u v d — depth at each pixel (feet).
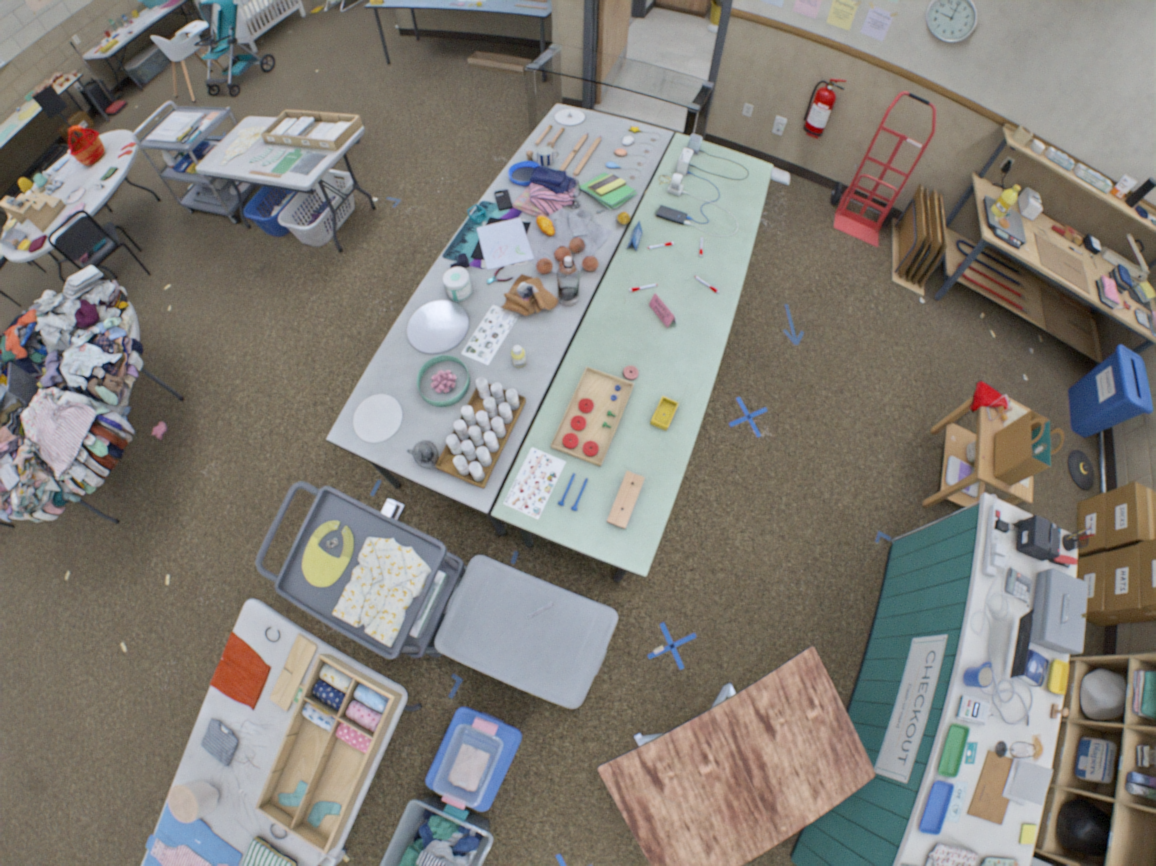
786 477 9.069
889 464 9.124
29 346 6.860
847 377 9.849
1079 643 4.619
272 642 5.726
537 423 6.854
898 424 9.446
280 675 5.532
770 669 7.789
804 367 9.929
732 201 8.436
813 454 9.228
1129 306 7.876
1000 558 5.241
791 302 10.536
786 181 11.954
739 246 8.020
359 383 7.105
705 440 9.355
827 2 7.782
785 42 9.048
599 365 7.169
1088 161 7.383
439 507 8.923
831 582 8.313
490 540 8.708
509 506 6.443
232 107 14.386
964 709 4.650
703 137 12.426
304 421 9.552
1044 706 4.615
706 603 8.263
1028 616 4.711
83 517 8.695
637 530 6.318
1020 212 8.808
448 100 13.496
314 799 4.946
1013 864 3.818
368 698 5.304
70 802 6.321
